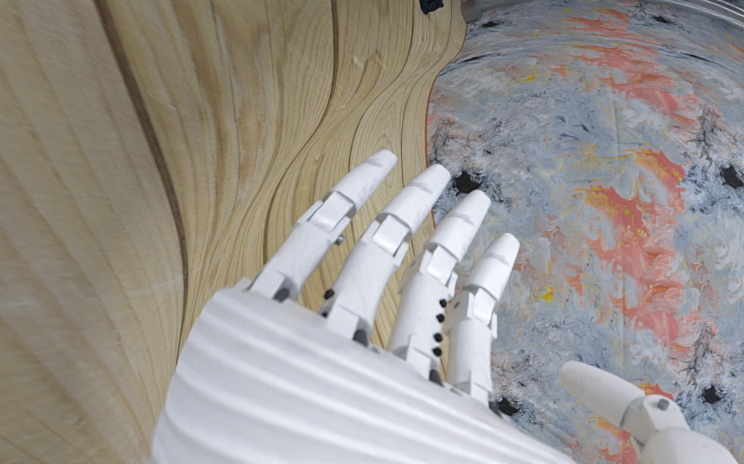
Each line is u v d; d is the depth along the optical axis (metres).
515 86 0.189
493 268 0.093
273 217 0.072
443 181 0.066
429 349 0.066
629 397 0.089
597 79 0.188
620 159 0.296
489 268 0.092
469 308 0.087
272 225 0.078
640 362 0.508
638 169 0.306
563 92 0.210
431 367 0.069
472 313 0.088
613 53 0.114
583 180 0.318
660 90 0.199
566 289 0.425
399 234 0.063
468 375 0.078
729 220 0.348
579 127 0.259
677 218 0.353
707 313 0.450
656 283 0.421
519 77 0.172
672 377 0.528
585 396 0.097
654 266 0.403
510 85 0.186
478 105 0.210
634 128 0.260
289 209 0.088
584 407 0.564
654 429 0.081
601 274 0.411
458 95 0.181
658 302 0.440
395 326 0.065
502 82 0.176
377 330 0.256
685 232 0.367
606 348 0.491
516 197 0.329
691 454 0.073
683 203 0.337
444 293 0.077
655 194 0.331
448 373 0.081
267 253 0.091
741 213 0.338
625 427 0.095
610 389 0.091
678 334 0.475
